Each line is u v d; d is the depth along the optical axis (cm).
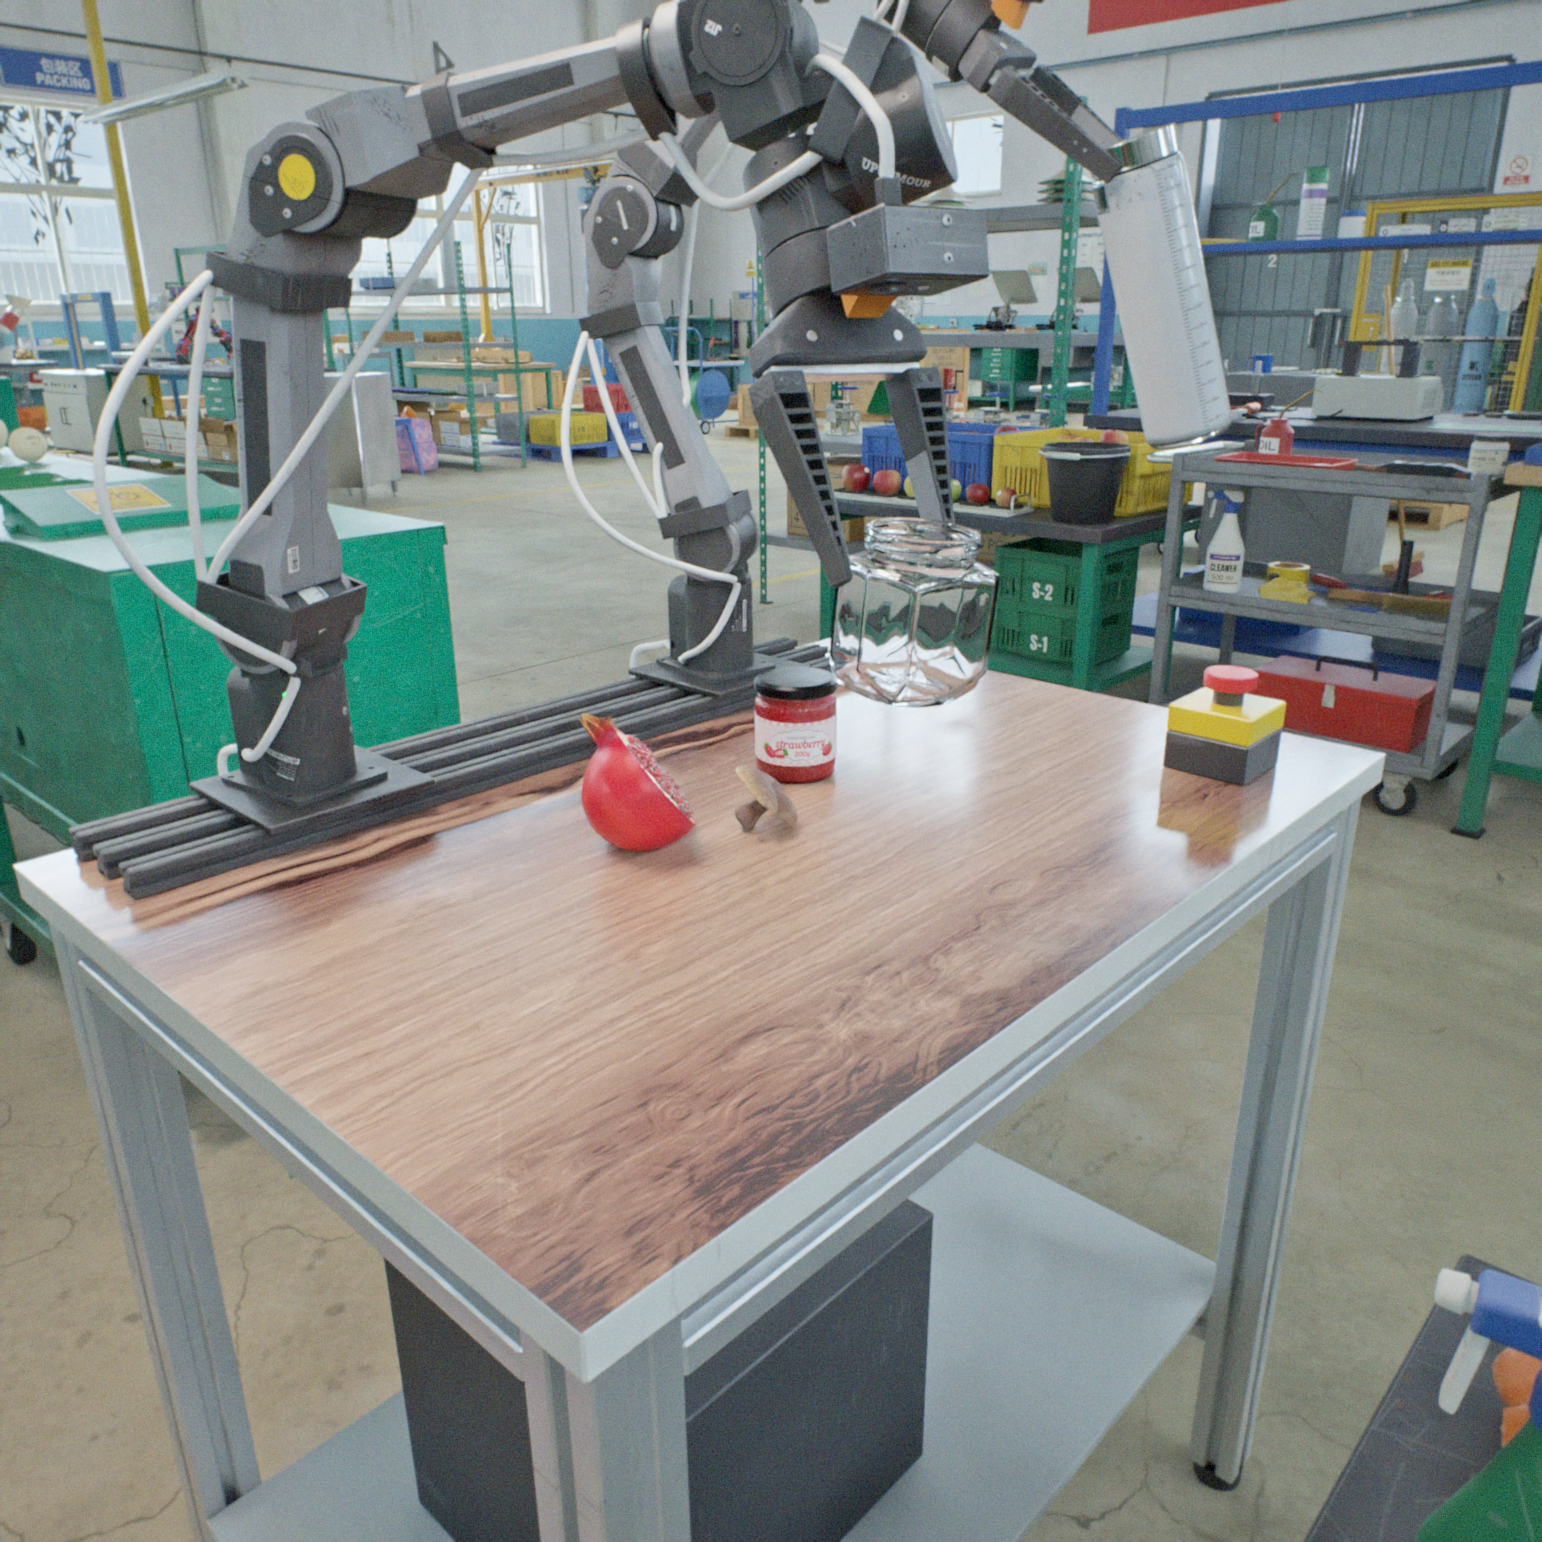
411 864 83.0
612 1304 45.7
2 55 1323.1
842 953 70.9
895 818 90.1
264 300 75.1
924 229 58.6
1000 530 348.3
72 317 1079.0
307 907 77.0
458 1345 86.9
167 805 88.0
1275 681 314.2
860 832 87.7
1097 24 1503.1
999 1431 107.2
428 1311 89.1
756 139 66.5
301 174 71.0
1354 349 377.6
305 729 86.3
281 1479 103.1
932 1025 63.6
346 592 86.4
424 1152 54.1
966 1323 118.8
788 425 63.1
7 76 1330.6
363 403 811.6
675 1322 50.0
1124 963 72.7
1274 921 107.2
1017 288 454.9
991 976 68.3
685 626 118.4
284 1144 63.7
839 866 82.3
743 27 62.8
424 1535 98.3
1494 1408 77.3
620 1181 52.2
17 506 173.7
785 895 78.2
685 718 110.4
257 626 82.1
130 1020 77.1
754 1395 83.2
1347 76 1337.7
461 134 69.8
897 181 59.8
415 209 77.9
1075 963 69.7
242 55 1473.9
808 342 63.9
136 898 77.9
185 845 81.1
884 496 381.1
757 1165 53.2
